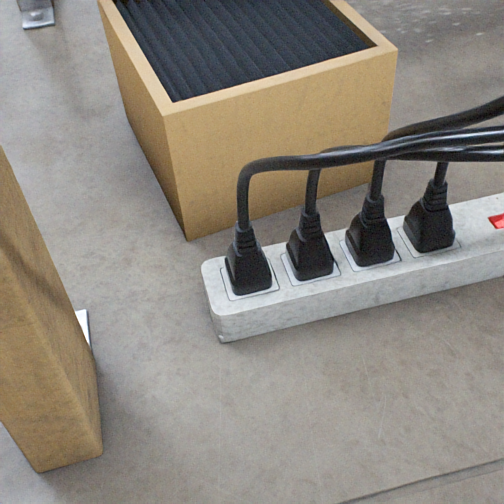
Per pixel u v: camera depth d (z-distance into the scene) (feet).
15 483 1.215
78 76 2.161
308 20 1.587
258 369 1.352
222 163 1.486
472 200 1.523
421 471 1.191
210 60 1.506
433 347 1.370
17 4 2.516
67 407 1.095
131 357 1.388
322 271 1.366
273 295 1.355
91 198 1.745
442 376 1.322
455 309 1.435
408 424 1.254
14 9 2.490
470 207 1.507
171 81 1.469
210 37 1.572
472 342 1.374
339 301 1.394
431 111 1.939
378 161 1.225
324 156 0.909
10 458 1.249
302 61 1.497
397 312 1.436
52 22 2.387
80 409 1.114
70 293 1.520
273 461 1.215
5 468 1.236
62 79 2.152
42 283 1.017
